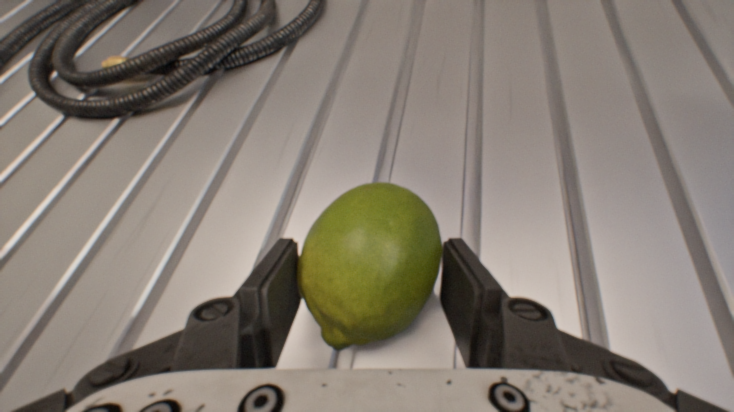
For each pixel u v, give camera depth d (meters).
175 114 0.222
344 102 0.212
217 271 0.154
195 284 0.151
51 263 0.165
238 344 0.065
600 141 0.174
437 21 0.254
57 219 0.181
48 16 0.309
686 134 0.171
